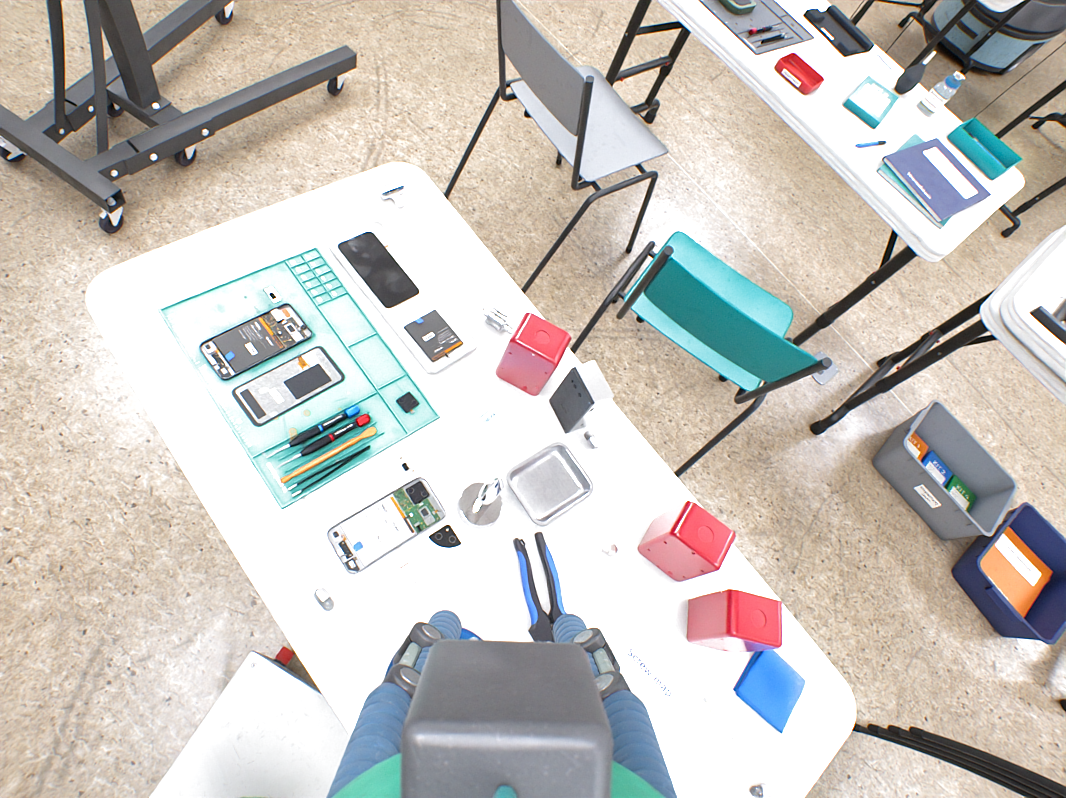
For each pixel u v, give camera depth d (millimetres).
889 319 2391
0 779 1170
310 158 2010
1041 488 2214
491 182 2169
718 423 1964
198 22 2004
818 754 840
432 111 2246
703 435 1930
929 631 1829
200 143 1926
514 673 105
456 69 2379
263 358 879
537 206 2176
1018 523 2047
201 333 878
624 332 2030
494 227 2084
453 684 100
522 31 1378
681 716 818
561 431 960
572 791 86
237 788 992
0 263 1594
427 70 2335
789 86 1566
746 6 1650
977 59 3476
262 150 1975
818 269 2408
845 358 2234
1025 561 1992
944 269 2636
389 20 2410
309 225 1007
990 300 1424
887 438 2119
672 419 1927
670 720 812
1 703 1210
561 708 93
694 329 1268
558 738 87
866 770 1594
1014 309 1347
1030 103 3534
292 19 2279
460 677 103
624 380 1946
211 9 2033
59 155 1612
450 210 1098
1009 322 1359
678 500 960
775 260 2366
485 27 2540
